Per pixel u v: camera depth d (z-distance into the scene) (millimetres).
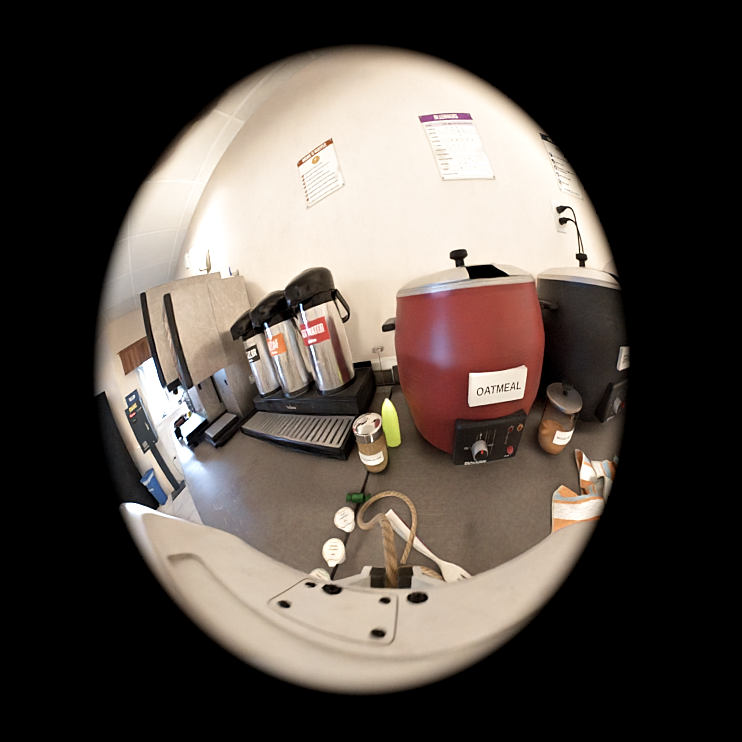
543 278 206
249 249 669
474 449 195
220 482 357
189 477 369
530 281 138
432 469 289
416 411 298
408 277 510
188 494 1217
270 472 385
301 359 548
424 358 232
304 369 558
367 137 338
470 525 170
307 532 234
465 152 260
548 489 127
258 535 224
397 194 411
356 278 570
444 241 424
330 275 427
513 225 302
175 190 360
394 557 73
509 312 147
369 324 617
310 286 379
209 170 480
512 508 151
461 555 140
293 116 319
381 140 333
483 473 231
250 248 665
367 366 600
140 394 963
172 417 1500
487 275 319
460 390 201
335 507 275
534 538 91
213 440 509
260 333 573
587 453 95
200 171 422
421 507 232
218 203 612
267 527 242
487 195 302
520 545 99
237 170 492
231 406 685
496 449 192
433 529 192
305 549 204
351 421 448
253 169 479
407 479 290
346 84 208
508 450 180
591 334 96
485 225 349
